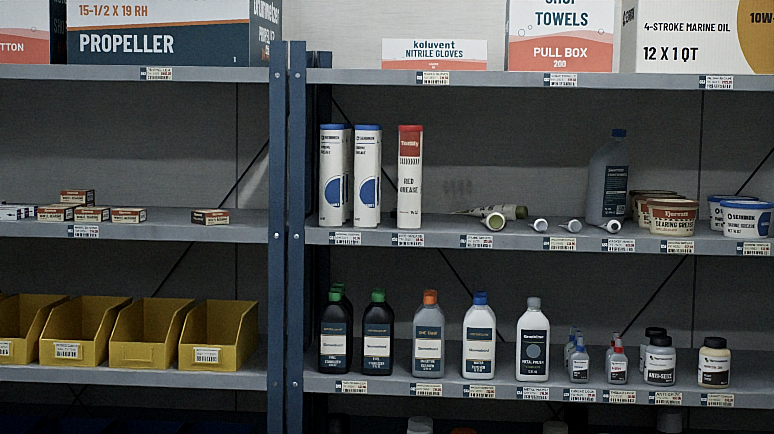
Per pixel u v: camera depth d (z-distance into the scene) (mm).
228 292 2975
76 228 2503
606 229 2510
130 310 2700
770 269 2859
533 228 2563
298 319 2484
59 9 2553
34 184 2987
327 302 2648
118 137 2957
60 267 3004
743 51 2384
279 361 2497
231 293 2974
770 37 2377
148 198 2967
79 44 2480
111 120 2954
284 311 2499
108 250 2989
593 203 2630
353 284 2946
